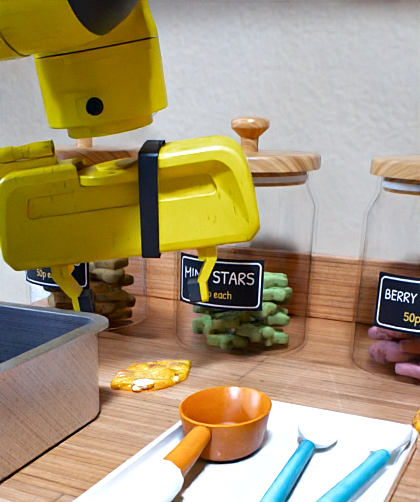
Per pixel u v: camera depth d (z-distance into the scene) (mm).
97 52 486
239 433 465
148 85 508
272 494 411
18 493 449
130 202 558
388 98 744
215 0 791
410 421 557
